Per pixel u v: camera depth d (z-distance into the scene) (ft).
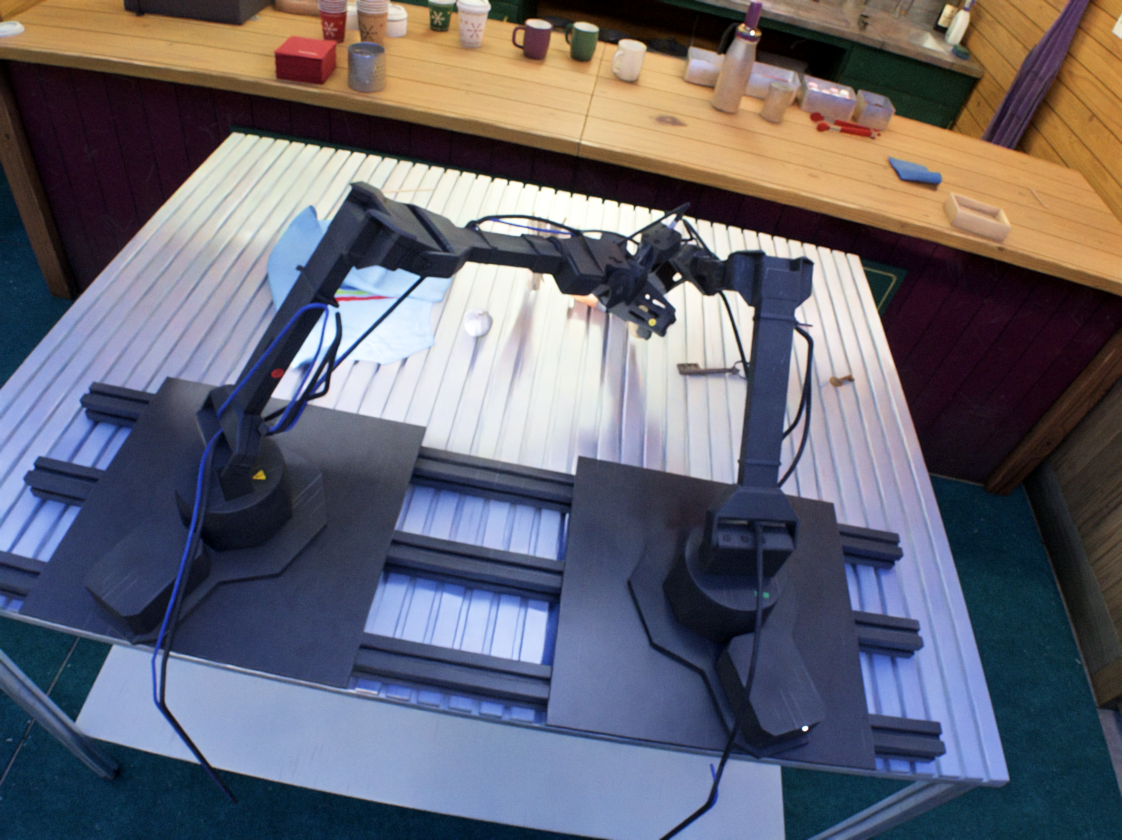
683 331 4.354
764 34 11.821
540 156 6.018
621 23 12.029
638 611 2.807
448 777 4.461
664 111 6.179
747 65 6.074
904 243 6.116
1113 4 7.100
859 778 5.587
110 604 2.281
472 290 4.292
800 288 2.598
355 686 2.578
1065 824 5.501
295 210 4.508
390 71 5.879
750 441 2.541
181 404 3.120
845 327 4.609
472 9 6.206
